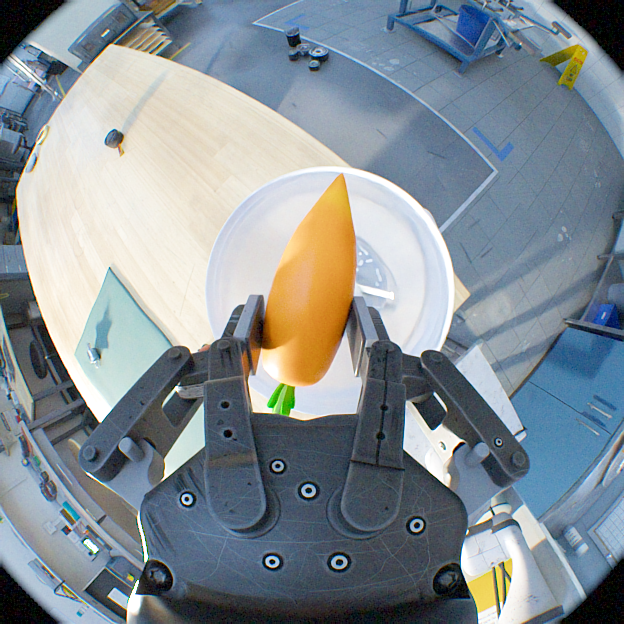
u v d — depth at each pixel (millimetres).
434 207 1105
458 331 1169
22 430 667
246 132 359
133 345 440
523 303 1089
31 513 491
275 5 937
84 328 462
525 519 718
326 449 57
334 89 1067
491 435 54
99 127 395
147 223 404
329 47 1003
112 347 452
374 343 91
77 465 1215
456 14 624
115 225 416
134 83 365
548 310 1062
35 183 463
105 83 374
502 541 168
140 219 405
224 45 1069
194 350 421
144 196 398
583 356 733
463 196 1071
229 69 1107
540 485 530
